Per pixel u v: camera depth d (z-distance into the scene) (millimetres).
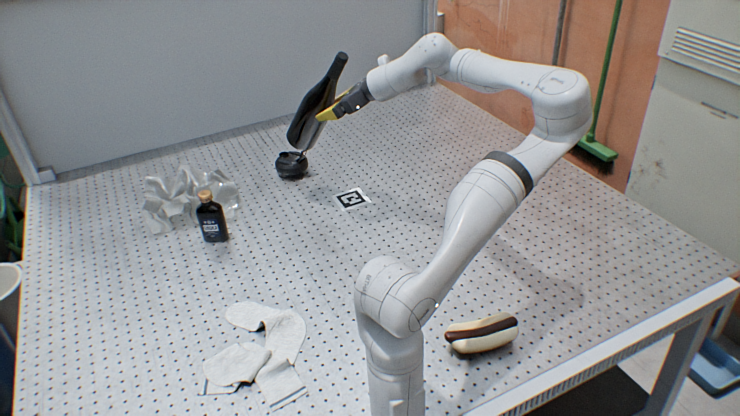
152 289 1231
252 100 1864
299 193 1524
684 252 1234
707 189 1644
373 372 834
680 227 1775
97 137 1692
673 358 1369
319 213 1439
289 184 1566
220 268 1278
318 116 1280
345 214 1429
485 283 1188
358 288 762
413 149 1694
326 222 1405
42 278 1283
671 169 1746
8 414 1608
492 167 804
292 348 1065
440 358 1029
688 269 1188
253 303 1174
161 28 1619
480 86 988
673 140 1709
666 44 1621
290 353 1055
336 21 1858
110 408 982
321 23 1838
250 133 1847
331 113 1224
